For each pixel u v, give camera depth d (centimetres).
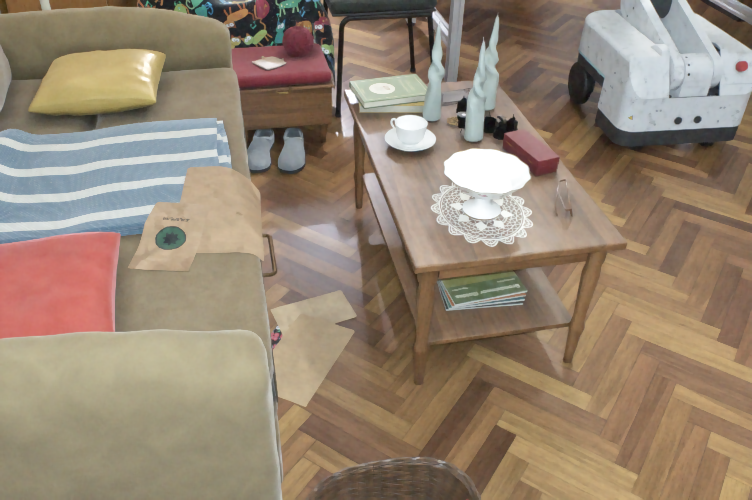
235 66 258.7
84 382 102.7
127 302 135.7
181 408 108.0
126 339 105.8
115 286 134.5
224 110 202.4
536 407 172.6
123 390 104.4
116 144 180.5
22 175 168.6
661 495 153.7
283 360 182.9
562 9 410.2
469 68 338.3
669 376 181.8
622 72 261.2
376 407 171.5
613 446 163.8
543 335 192.8
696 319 199.4
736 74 261.8
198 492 121.1
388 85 210.0
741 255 223.9
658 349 189.5
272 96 258.0
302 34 261.6
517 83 325.6
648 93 258.1
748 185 258.0
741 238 231.3
